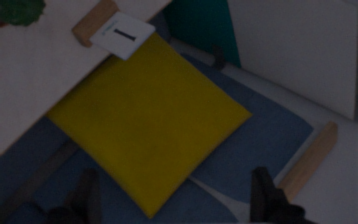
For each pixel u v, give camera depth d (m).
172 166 1.055
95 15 0.735
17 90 0.701
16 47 0.668
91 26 0.726
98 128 1.063
